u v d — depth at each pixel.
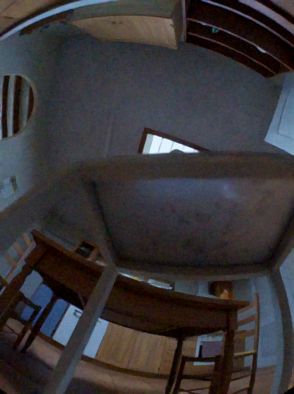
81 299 0.566
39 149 2.260
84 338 0.179
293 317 0.746
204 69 1.363
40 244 0.592
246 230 0.243
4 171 1.615
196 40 0.886
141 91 1.686
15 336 0.459
